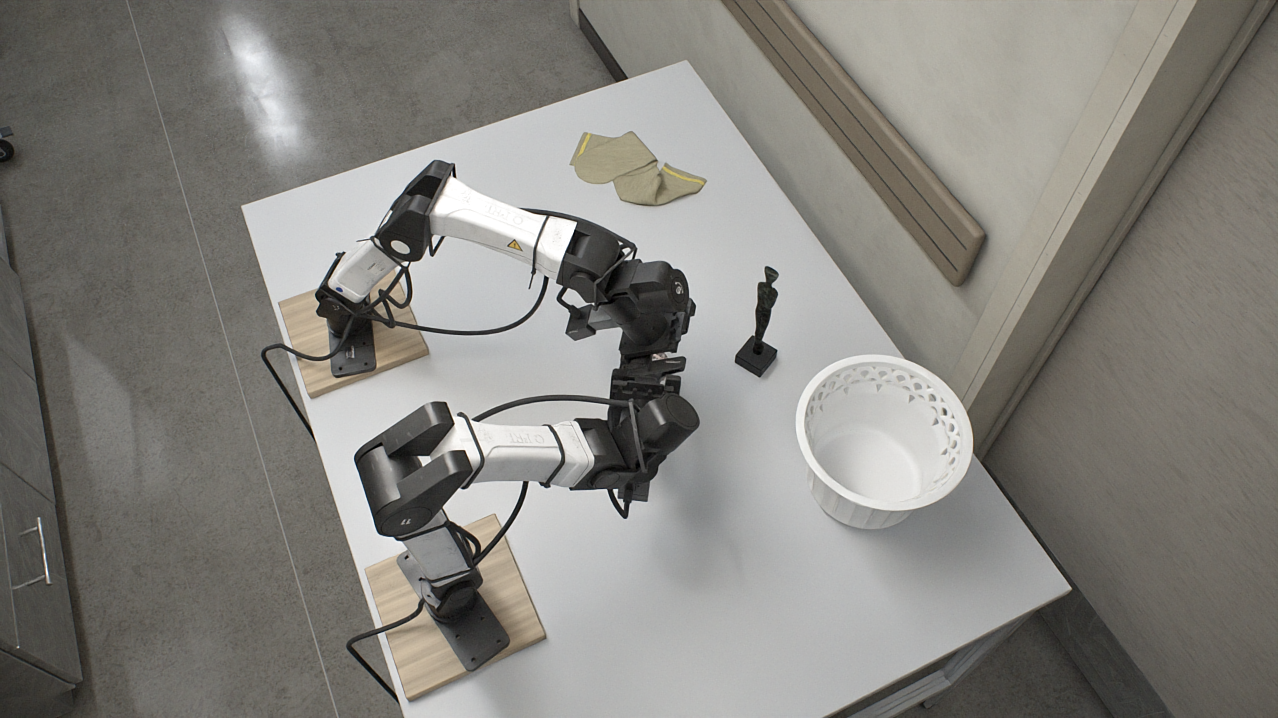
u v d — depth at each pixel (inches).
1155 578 65.61
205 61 120.04
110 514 87.48
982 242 61.40
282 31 122.97
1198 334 53.98
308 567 84.64
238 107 115.62
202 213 106.68
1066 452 69.56
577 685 51.39
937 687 70.49
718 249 67.22
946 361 70.99
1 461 76.63
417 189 50.03
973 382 67.90
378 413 60.39
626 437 46.70
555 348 62.90
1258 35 44.02
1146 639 69.15
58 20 124.47
